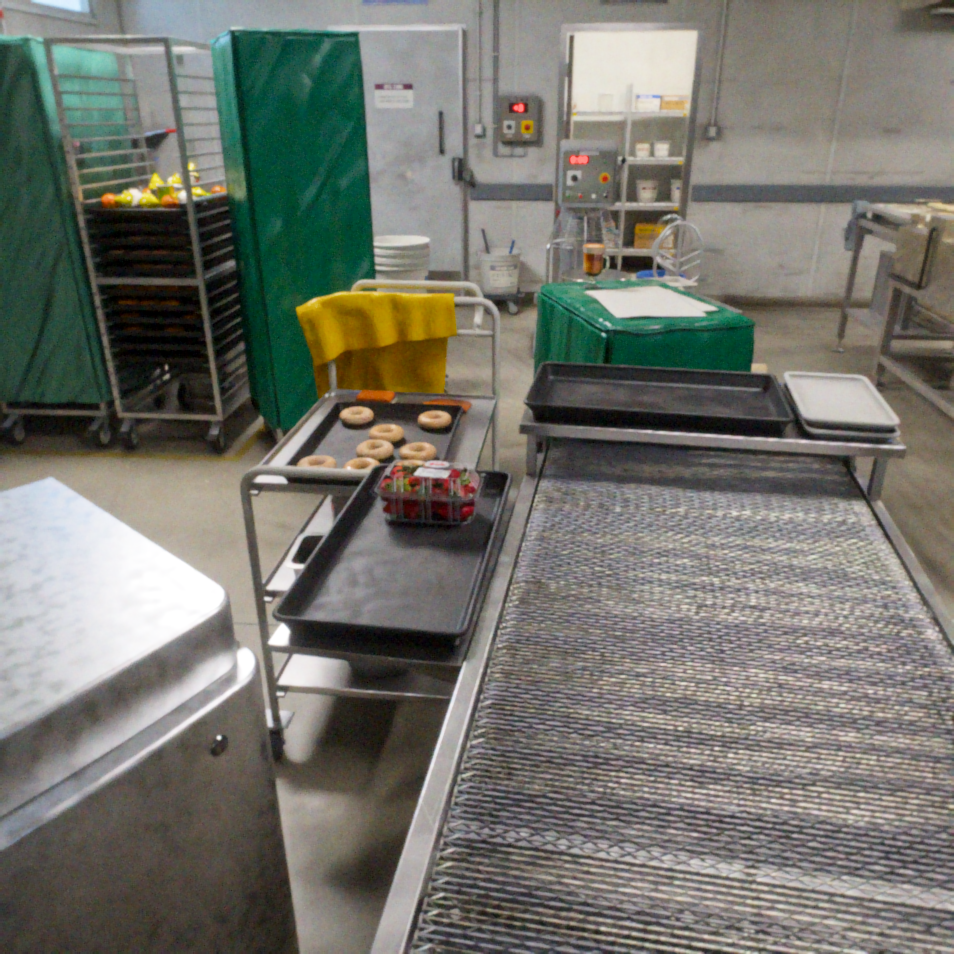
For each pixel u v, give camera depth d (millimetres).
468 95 6206
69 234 3520
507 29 5999
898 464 3737
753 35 5883
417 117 6214
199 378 4432
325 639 1075
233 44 2900
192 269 3551
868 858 732
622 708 917
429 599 1158
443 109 6175
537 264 6688
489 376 4994
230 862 1005
